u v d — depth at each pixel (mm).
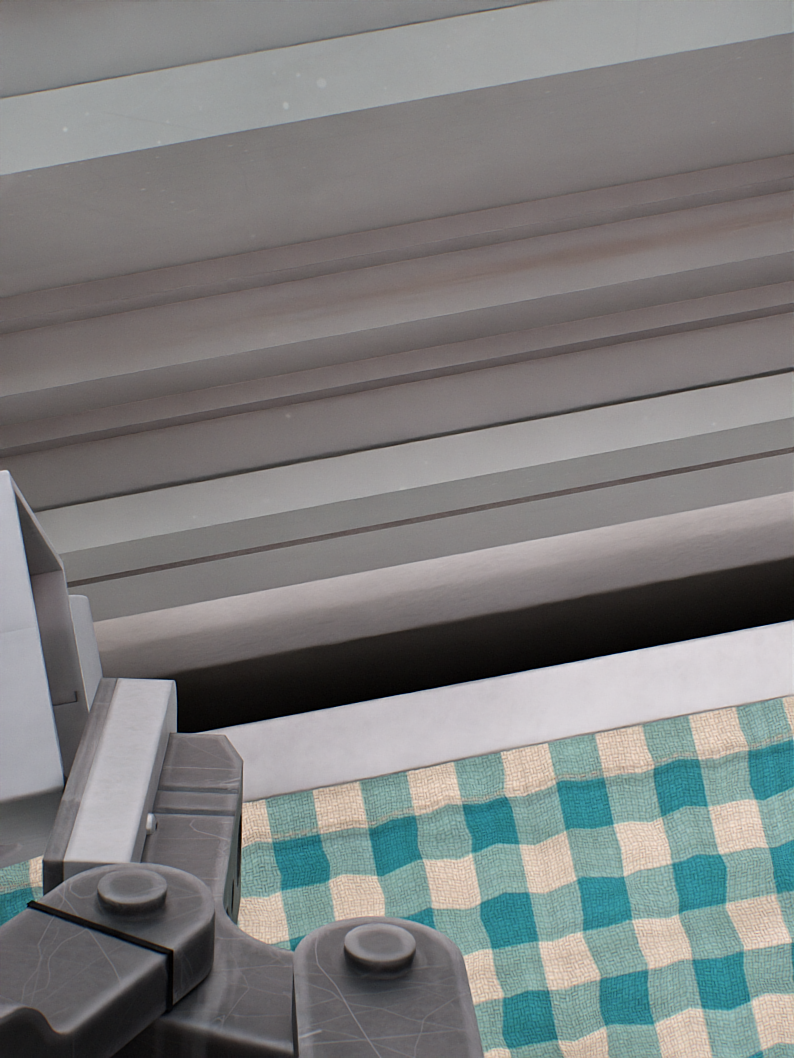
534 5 310
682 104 325
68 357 352
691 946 431
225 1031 146
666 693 445
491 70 307
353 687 561
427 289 353
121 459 368
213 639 473
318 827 438
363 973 144
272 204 333
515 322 362
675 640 583
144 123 306
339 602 461
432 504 374
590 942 431
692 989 428
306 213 338
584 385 369
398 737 444
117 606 403
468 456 362
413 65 308
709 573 505
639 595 515
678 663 447
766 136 343
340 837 438
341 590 451
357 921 151
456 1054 136
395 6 317
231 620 459
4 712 174
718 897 433
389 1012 140
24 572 177
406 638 512
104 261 342
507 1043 426
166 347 352
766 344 370
